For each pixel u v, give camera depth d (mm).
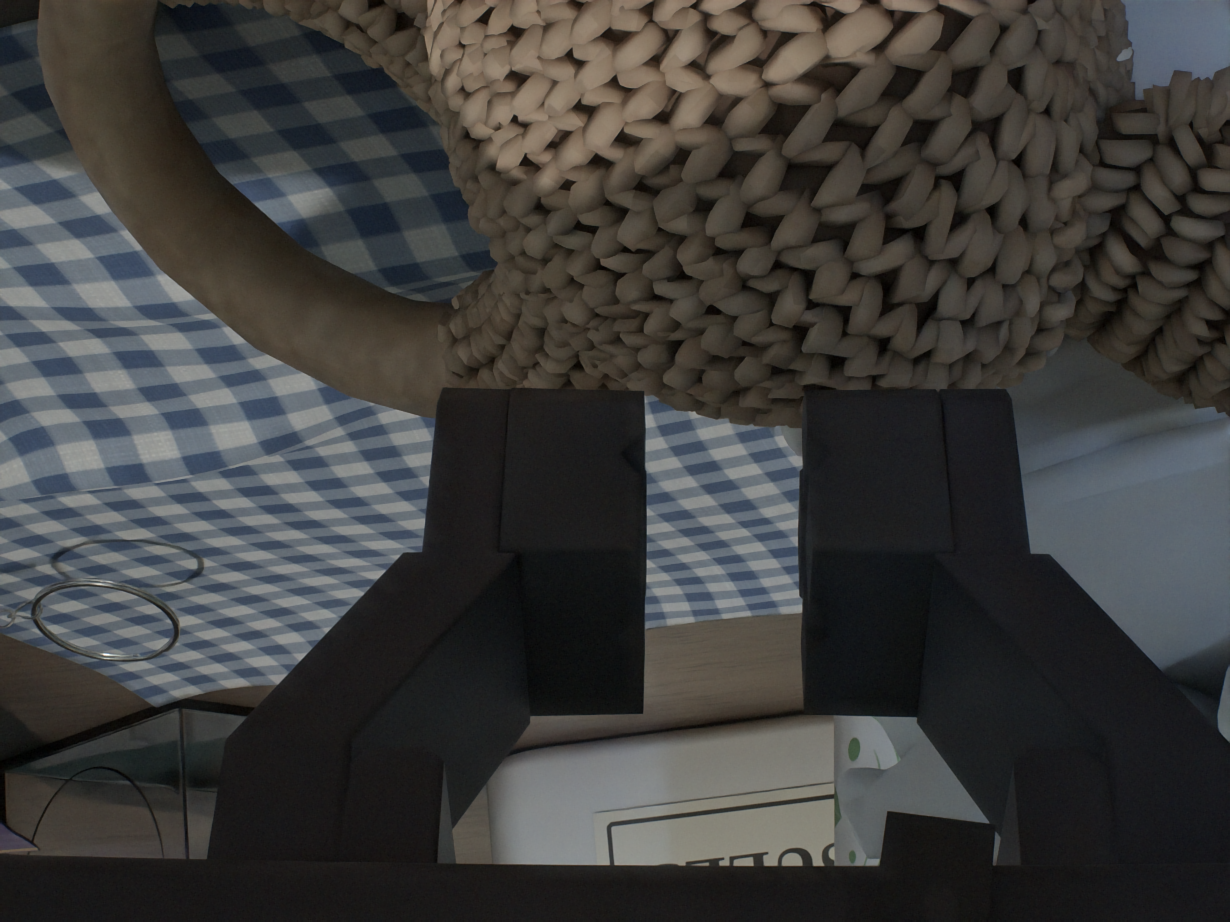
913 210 183
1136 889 135
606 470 169
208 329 344
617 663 173
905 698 175
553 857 620
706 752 620
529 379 242
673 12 178
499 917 134
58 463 382
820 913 134
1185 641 220
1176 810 147
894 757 516
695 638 542
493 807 632
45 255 317
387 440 398
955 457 169
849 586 166
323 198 309
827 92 179
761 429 410
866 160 181
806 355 193
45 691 538
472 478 169
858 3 178
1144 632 217
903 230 187
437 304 262
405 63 217
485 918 134
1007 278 191
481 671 166
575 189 188
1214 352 200
